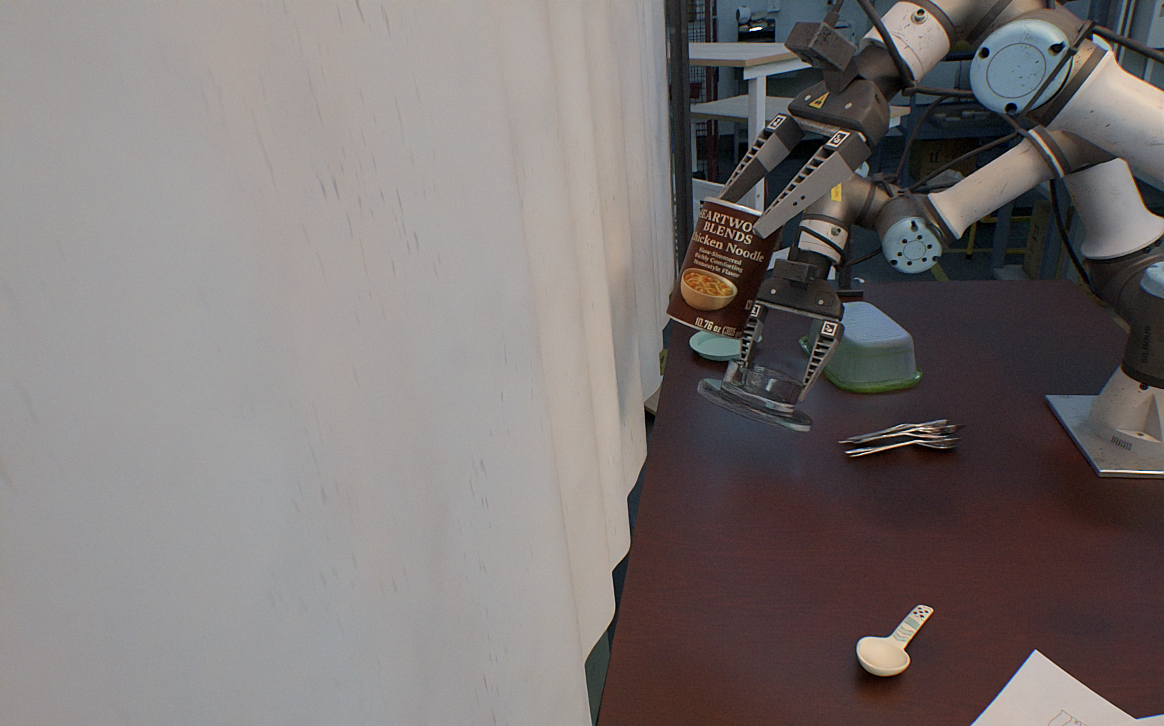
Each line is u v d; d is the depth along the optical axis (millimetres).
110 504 162
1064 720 593
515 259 409
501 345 404
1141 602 692
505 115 390
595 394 690
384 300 290
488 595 414
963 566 751
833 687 639
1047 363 1098
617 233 776
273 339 205
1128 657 641
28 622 147
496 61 376
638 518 862
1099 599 699
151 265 168
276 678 217
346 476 246
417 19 308
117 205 159
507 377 414
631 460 898
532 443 450
